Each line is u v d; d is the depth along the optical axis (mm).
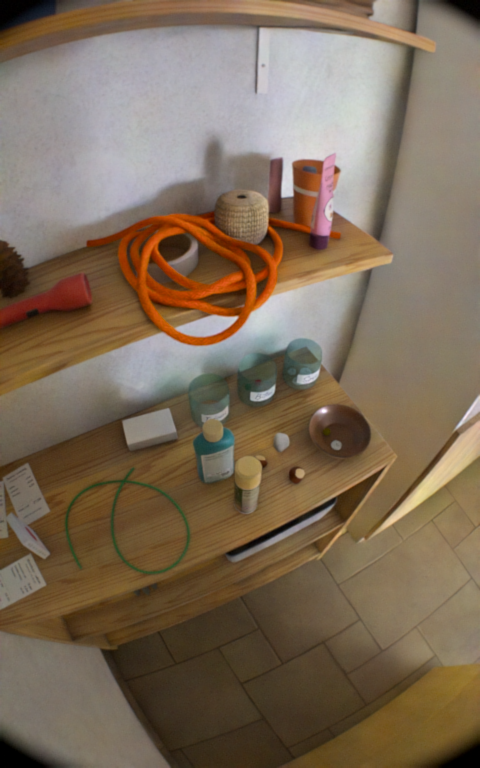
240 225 489
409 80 528
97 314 434
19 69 284
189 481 737
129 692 1026
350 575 1378
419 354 835
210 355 855
